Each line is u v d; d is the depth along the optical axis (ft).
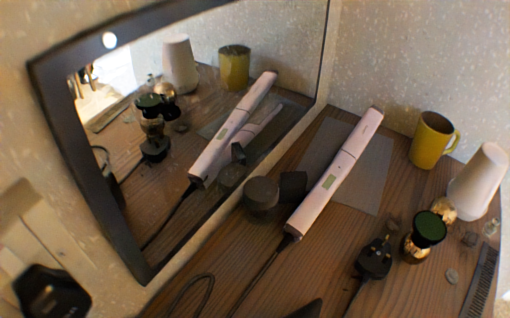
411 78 1.706
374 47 1.732
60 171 0.578
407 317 1.063
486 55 1.299
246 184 1.346
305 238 1.365
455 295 1.107
